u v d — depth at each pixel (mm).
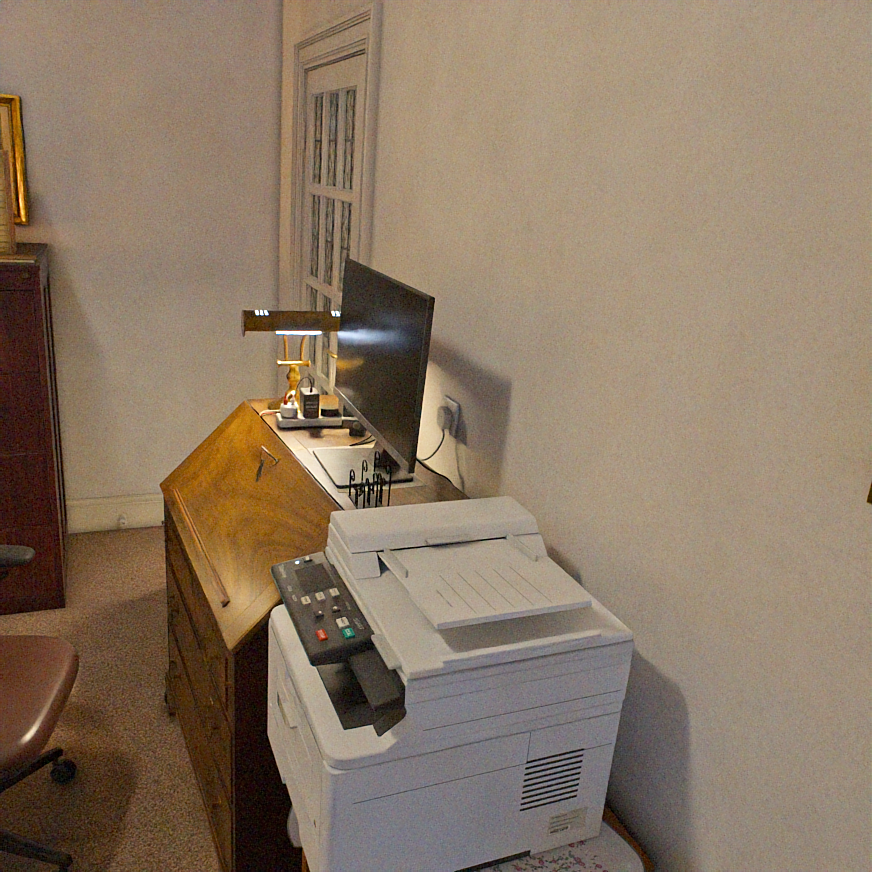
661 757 1284
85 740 2456
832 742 974
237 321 3747
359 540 1303
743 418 1082
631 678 1348
